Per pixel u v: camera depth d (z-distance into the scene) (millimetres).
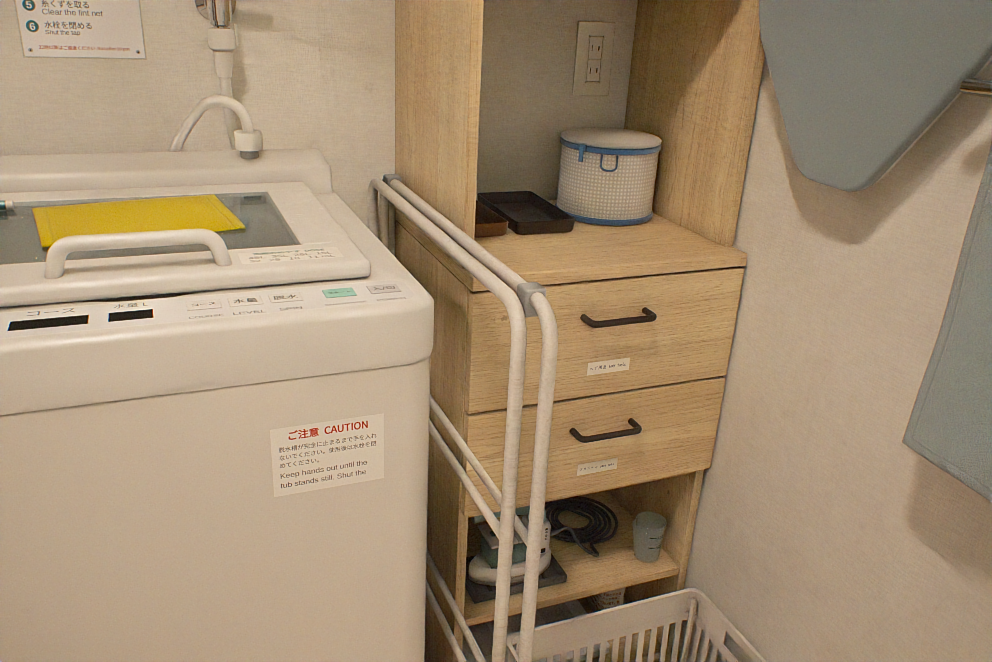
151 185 1088
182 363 729
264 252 852
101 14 1136
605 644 1413
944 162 934
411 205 1149
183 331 722
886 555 1072
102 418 723
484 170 1432
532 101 1418
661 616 1442
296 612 879
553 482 1269
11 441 702
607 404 1251
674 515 1479
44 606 769
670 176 1381
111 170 1073
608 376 1231
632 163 1315
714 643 1414
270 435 789
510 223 1291
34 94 1143
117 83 1175
